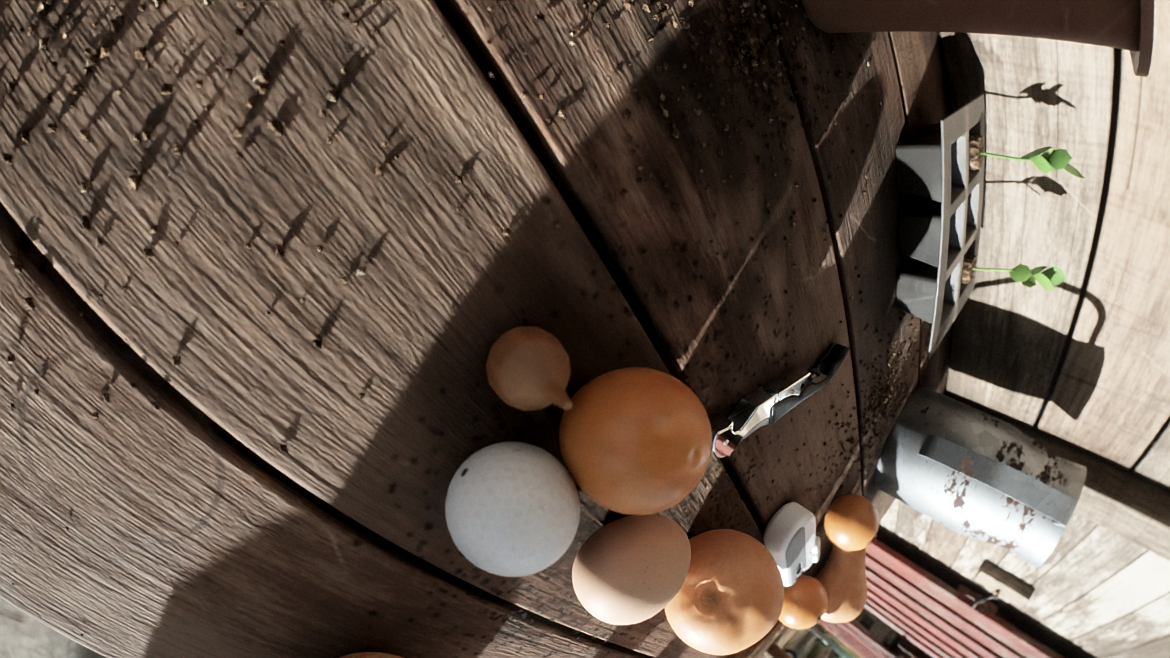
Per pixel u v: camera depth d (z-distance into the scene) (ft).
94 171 0.196
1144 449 0.836
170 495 0.291
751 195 0.559
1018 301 1.056
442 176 0.354
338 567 0.408
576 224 0.439
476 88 0.343
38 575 0.209
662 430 0.378
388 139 0.320
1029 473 0.883
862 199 0.725
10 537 0.188
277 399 0.331
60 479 0.222
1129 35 0.178
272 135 0.270
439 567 0.481
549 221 0.421
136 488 0.270
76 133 0.178
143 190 0.224
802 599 1.036
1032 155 0.610
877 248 0.813
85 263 0.209
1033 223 0.868
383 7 0.278
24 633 1.556
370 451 0.393
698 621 0.589
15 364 0.184
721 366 0.632
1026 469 0.893
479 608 0.536
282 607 0.381
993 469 0.844
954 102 0.859
